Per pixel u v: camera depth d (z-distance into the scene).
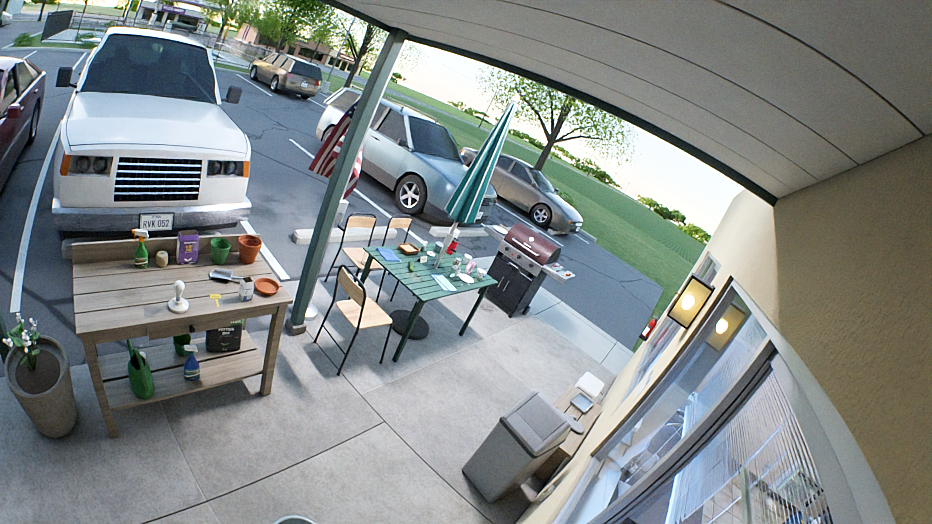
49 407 0.926
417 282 3.147
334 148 2.684
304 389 2.495
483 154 3.122
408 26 1.899
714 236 3.626
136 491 1.168
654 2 0.500
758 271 0.998
